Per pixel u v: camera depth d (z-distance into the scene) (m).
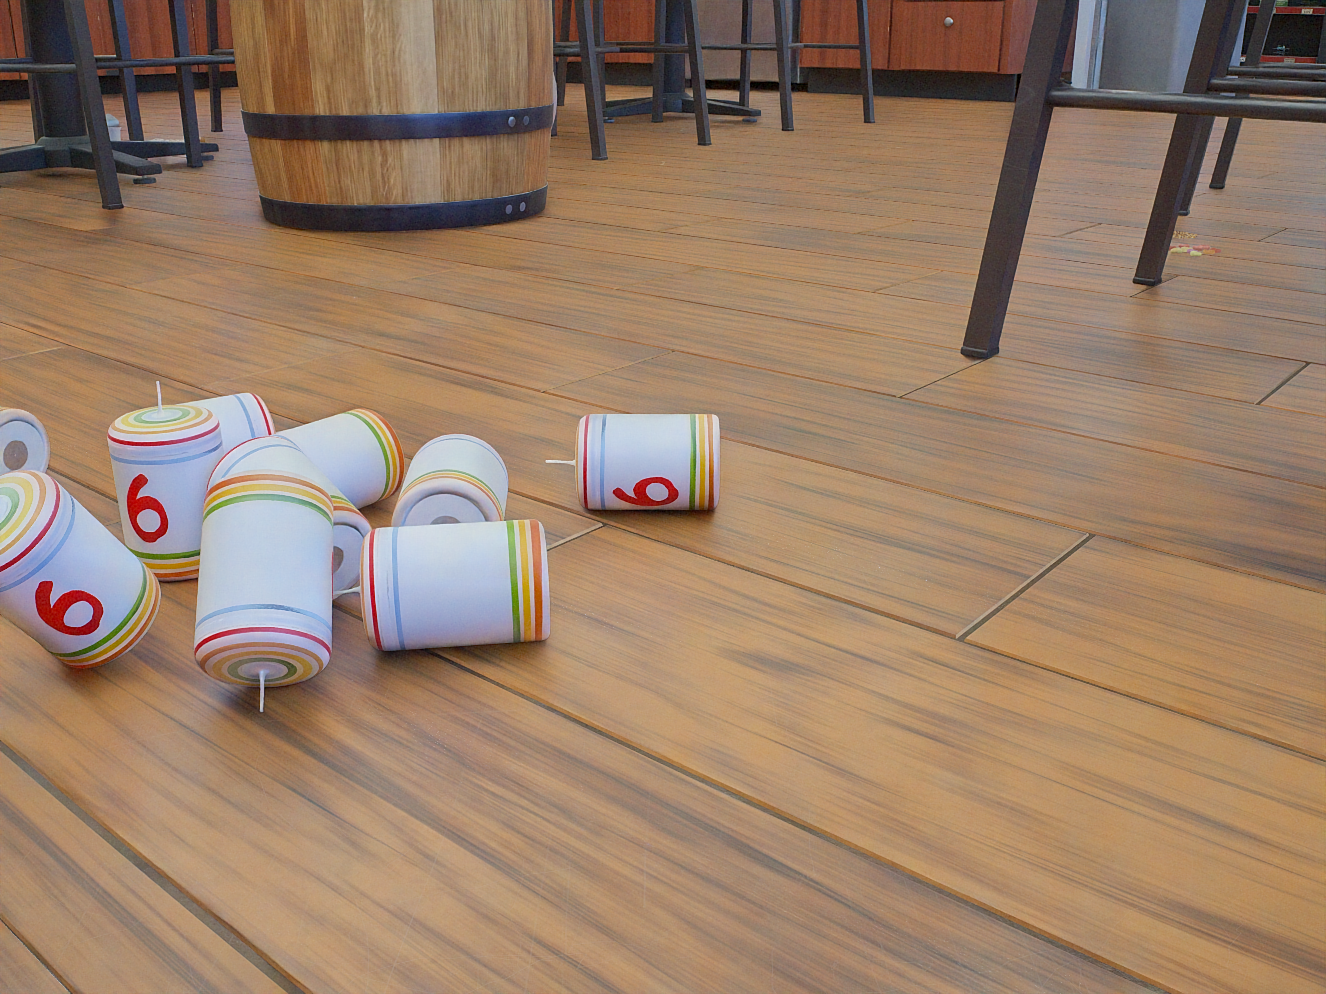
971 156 2.482
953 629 0.529
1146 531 0.631
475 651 0.511
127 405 0.844
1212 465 0.727
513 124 1.558
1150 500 0.673
